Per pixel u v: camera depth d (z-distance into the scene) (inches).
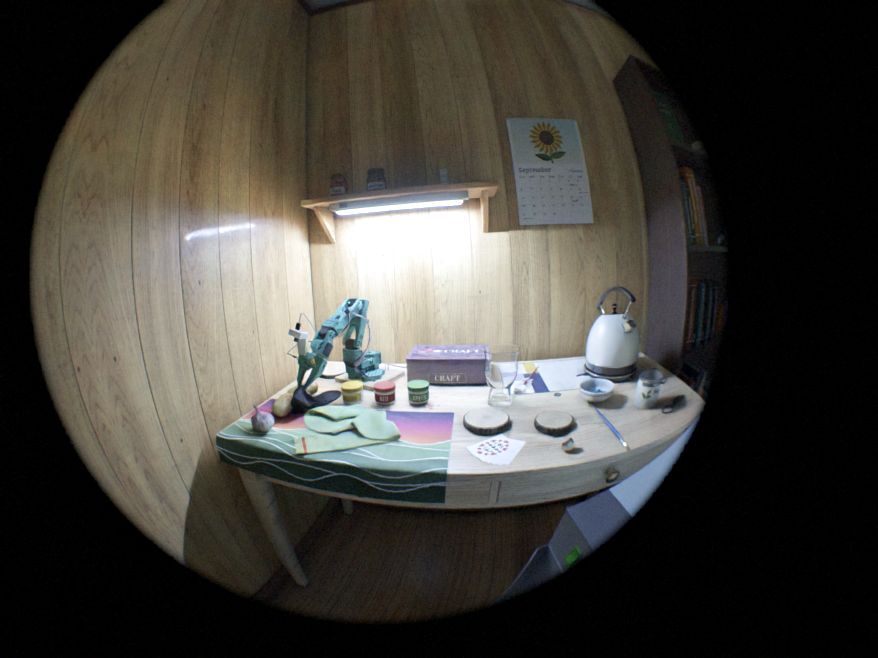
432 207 43.23
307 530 37.93
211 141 27.18
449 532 39.02
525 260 40.44
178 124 22.49
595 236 37.48
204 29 22.09
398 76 42.99
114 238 17.16
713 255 28.69
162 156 21.27
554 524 33.78
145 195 19.95
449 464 19.95
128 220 18.43
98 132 13.83
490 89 39.69
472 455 20.68
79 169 12.81
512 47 37.88
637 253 35.64
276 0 33.96
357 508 47.62
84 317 14.10
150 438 17.99
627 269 36.30
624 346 26.68
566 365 35.58
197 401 24.30
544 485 18.45
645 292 35.51
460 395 31.96
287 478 21.81
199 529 18.91
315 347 32.27
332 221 46.08
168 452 19.41
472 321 42.80
